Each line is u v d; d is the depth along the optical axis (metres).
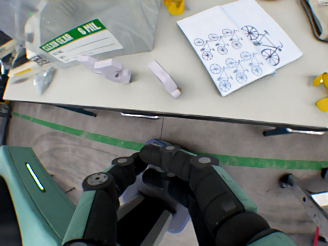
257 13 0.208
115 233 0.060
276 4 0.212
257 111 0.193
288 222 0.716
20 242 0.116
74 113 1.508
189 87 0.231
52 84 0.355
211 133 1.055
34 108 1.880
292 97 0.179
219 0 0.252
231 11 0.226
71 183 1.339
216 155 1.011
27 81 0.438
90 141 1.357
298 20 0.192
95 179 0.094
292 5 0.200
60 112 1.601
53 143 1.544
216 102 0.214
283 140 0.878
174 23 0.268
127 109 0.256
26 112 1.976
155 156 0.131
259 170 0.893
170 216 0.723
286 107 0.180
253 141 0.951
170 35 0.264
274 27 0.195
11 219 0.120
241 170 0.934
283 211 0.755
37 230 0.110
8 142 2.130
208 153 1.031
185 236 0.928
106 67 0.201
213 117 0.212
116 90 0.272
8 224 0.113
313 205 0.455
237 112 0.202
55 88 0.345
